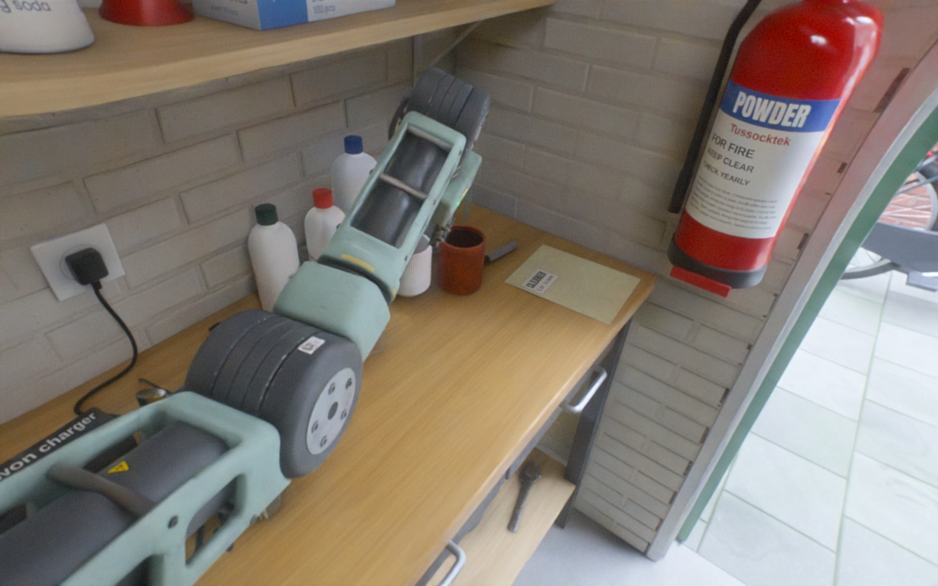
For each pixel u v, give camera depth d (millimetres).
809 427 1930
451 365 832
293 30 593
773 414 1970
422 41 1062
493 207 1278
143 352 827
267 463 313
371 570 582
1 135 604
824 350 2265
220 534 295
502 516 1365
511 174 1202
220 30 577
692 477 1286
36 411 732
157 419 314
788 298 958
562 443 1526
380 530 618
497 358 849
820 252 892
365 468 681
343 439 714
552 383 812
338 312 384
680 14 859
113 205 713
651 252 1081
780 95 683
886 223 2362
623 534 1545
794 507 1675
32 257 665
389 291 428
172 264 816
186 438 294
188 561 278
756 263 828
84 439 271
